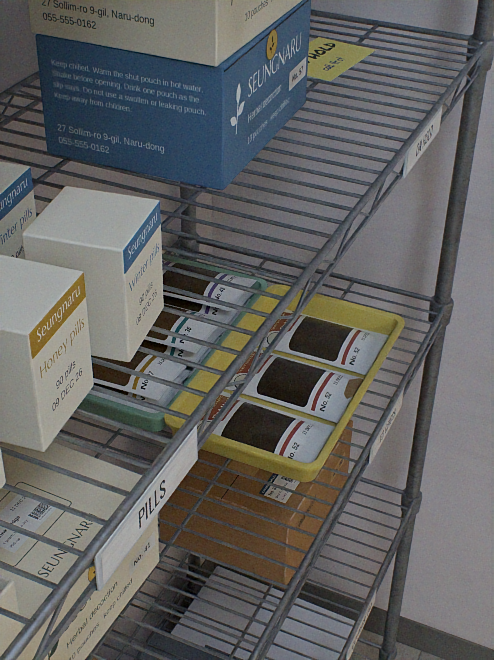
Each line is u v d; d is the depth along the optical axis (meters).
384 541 2.086
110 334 0.732
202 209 1.788
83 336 0.686
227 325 0.784
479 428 1.832
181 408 1.280
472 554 2.001
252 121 0.986
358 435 1.964
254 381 1.345
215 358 1.355
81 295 0.669
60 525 0.993
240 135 0.965
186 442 0.686
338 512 1.217
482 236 1.629
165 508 1.623
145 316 0.759
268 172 1.736
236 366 0.744
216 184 0.957
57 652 0.950
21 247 0.796
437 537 2.017
